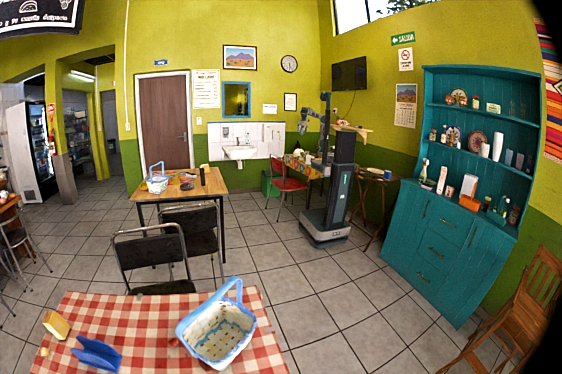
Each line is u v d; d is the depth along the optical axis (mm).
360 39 1994
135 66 2542
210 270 1758
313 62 2996
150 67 2597
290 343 1034
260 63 2873
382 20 1529
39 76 2920
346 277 1546
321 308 1278
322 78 3067
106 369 329
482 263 585
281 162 2397
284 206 2995
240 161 3061
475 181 808
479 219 665
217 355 432
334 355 886
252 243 2154
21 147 2482
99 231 2272
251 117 3132
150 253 946
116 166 5566
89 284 1420
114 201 3180
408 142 1649
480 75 647
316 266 1740
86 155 6302
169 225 975
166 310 580
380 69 1830
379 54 1772
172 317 555
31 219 2337
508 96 427
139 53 2487
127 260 899
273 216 2716
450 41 827
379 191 2148
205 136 3096
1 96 1964
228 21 2563
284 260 1863
